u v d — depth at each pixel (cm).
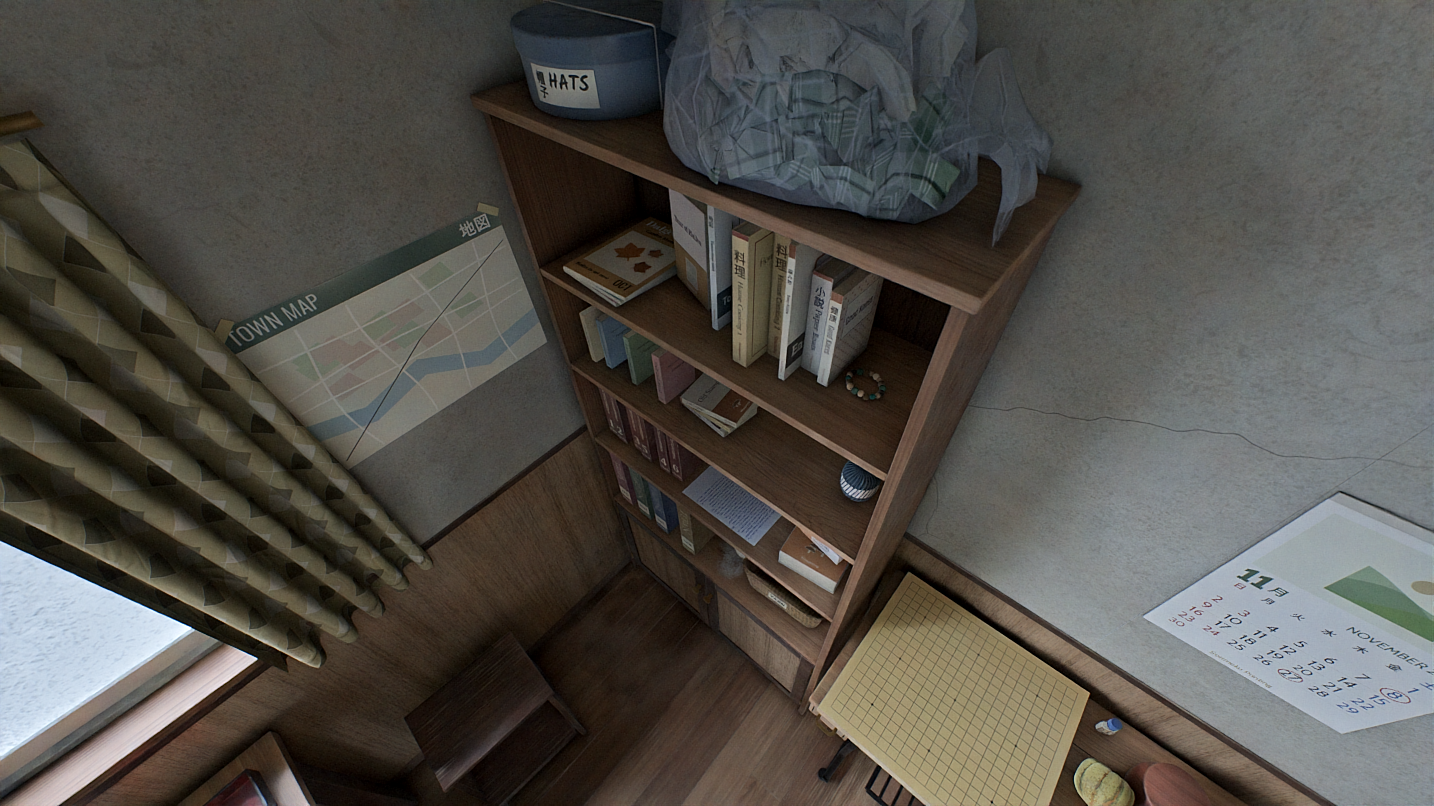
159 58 63.2
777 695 191.0
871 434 81.9
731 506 140.6
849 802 170.2
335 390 97.6
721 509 140.0
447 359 112.2
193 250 73.7
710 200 66.0
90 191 64.1
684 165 70.0
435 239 98.1
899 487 78.8
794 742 181.3
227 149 71.4
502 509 148.2
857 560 96.7
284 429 87.4
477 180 98.9
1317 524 71.0
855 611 135.5
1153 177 61.3
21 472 69.5
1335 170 51.9
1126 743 115.3
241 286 79.7
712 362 93.0
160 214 69.6
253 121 72.0
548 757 161.3
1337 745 88.9
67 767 97.6
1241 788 109.1
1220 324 65.3
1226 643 91.0
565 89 77.7
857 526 102.7
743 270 77.8
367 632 132.2
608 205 118.8
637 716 186.9
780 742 181.3
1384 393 59.1
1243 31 50.5
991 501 108.2
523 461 145.6
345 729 143.1
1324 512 69.6
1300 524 72.3
